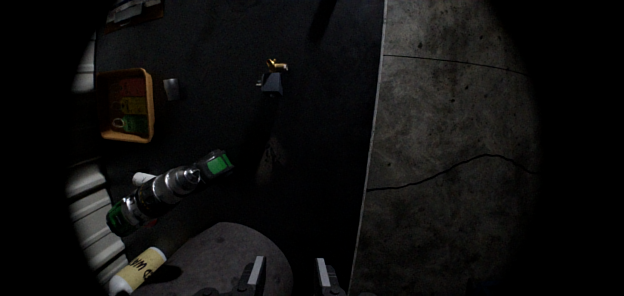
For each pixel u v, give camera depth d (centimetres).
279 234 51.2
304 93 42.0
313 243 50.1
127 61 47.4
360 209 46.0
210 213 53.4
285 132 44.6
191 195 53.1
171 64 45.5
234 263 40.8
